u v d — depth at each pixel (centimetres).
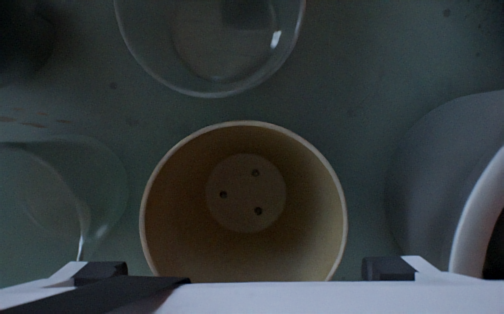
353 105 28.6
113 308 5.4
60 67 28.8
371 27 28.0
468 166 17.6
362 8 27.8
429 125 25.4
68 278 11.2
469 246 15.2
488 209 15.0
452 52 28.0
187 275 24.8
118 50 28.5
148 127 29.1
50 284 10.7
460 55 28.0
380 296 7.1
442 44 28.0
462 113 22.7
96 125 29.1
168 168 23.7
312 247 25.4
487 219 15.0
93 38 28.5
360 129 28.7
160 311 6.7
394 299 7.0
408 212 22.8
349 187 29.2
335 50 28.2
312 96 28.6
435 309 6.6
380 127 28.7
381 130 28.7
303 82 28.5
